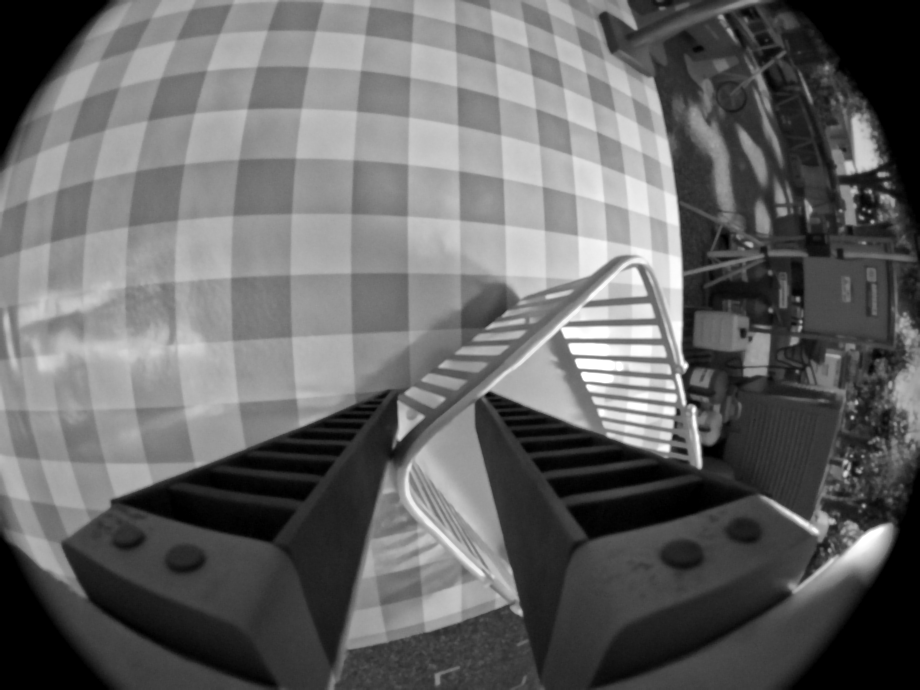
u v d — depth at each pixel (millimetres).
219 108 132
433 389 152
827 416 1098
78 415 114
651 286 150
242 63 131
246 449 59
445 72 180
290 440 68
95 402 120
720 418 1449
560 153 219
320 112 155
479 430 118
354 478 61
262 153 147
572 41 218
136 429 132
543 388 225
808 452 1187
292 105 148
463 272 198
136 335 130
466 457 207
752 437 1544
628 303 165
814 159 3133
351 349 177
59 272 103
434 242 189
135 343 130
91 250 112
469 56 184
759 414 1516
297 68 145
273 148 149
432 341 194
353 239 172
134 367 130
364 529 65
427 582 209
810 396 1330
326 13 143
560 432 77
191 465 146
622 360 191
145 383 134
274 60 139
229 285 149
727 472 1414
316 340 169
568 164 222
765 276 1554
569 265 229
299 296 164
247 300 153
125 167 114
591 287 130
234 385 154
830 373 3055
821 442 1116
